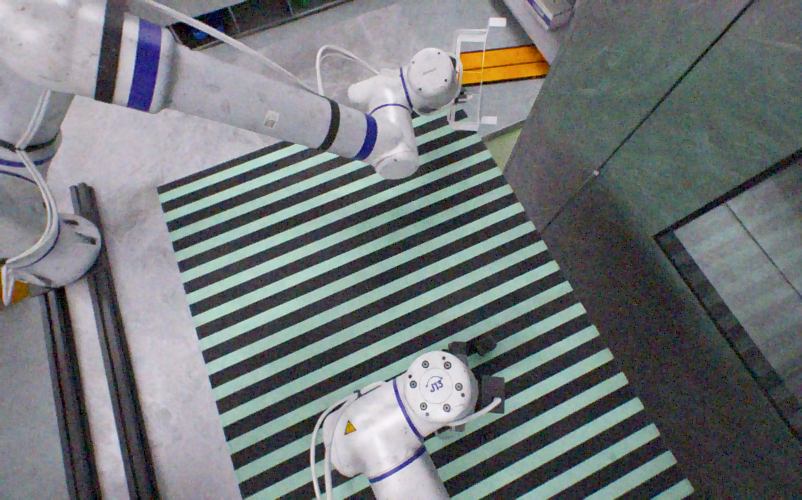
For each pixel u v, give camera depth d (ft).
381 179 3.880
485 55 8.160
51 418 5.864
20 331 6.280
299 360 3.304
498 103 7.839
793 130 1.852
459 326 3.410
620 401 3.221
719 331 2.746
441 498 1.897
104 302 3.321
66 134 4.021
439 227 3.716
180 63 1.885
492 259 3.616
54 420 5.856
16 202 2.807
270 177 3.876
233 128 4.064
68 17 1.583
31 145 2.703
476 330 3.400
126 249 3.617
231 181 3.857
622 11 2.420
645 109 2.553
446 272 3.570
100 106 4.139
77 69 1.656
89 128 4.047
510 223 3.736
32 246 2.932
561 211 4.044
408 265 3.589
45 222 3.009
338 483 3.007
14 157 2.708
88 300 3.458
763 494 2.981
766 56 1.833
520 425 3.154
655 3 2.207
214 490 2.986
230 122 2.160
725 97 2.076
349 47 4.435
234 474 3.023
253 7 8.419
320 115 2.359
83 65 1.656
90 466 2.985
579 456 3.084
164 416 3.154
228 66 2.054
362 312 3.443
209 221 3.714
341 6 8.664
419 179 3.884
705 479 3.576
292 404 3.190
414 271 3.571
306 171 3.902
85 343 3.336
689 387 3.271
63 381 3.110
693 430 3.451
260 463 3.047
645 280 3.241
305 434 3.118
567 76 3.103
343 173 3.898
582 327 3.417
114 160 3.925
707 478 3.542
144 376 3.253
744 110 2.015
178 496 2.971
